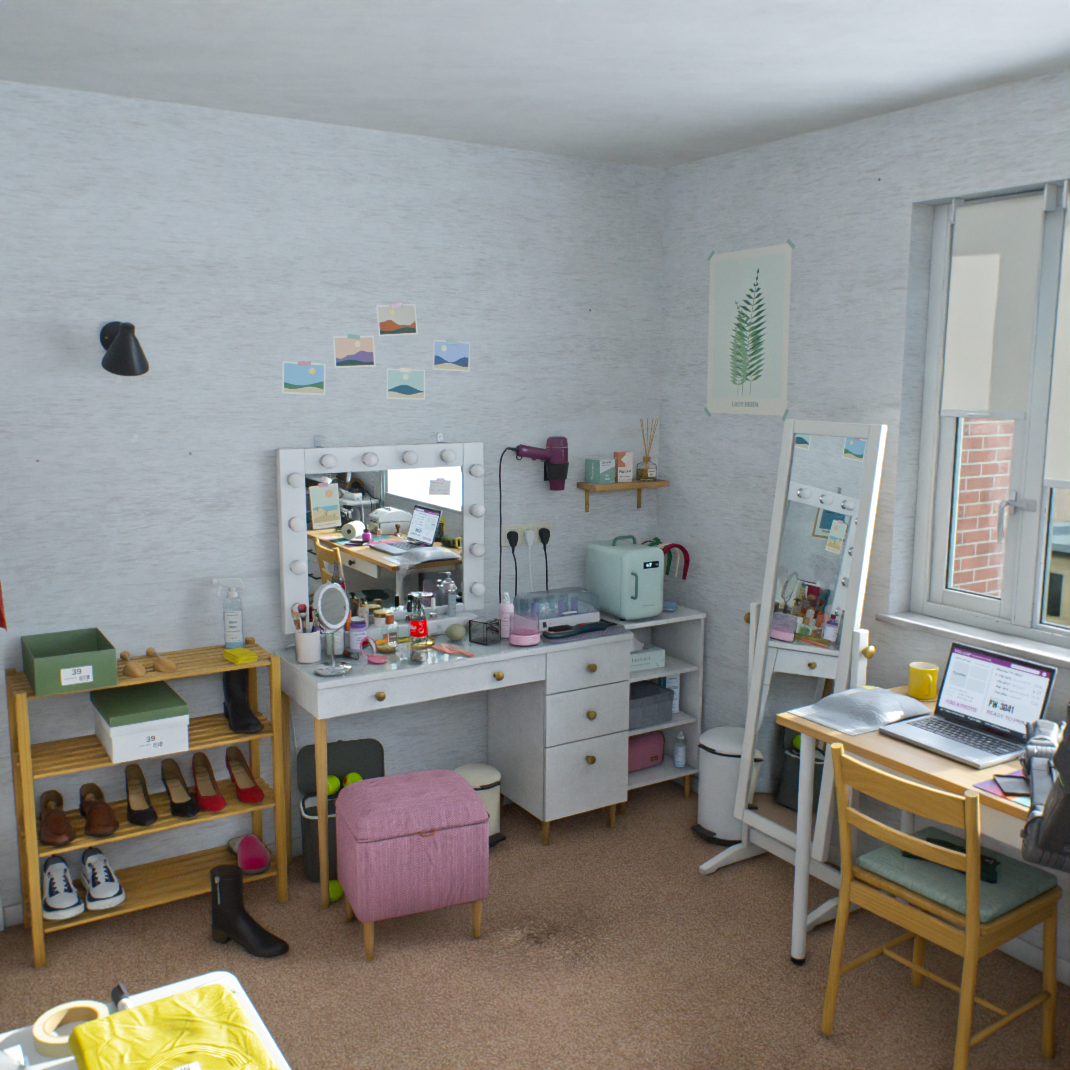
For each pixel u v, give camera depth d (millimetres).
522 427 3973
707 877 3566
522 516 4026
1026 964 3053
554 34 2503
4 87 2936
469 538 3851
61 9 2347
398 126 3466
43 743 3185
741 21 2402
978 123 2991
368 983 2941
